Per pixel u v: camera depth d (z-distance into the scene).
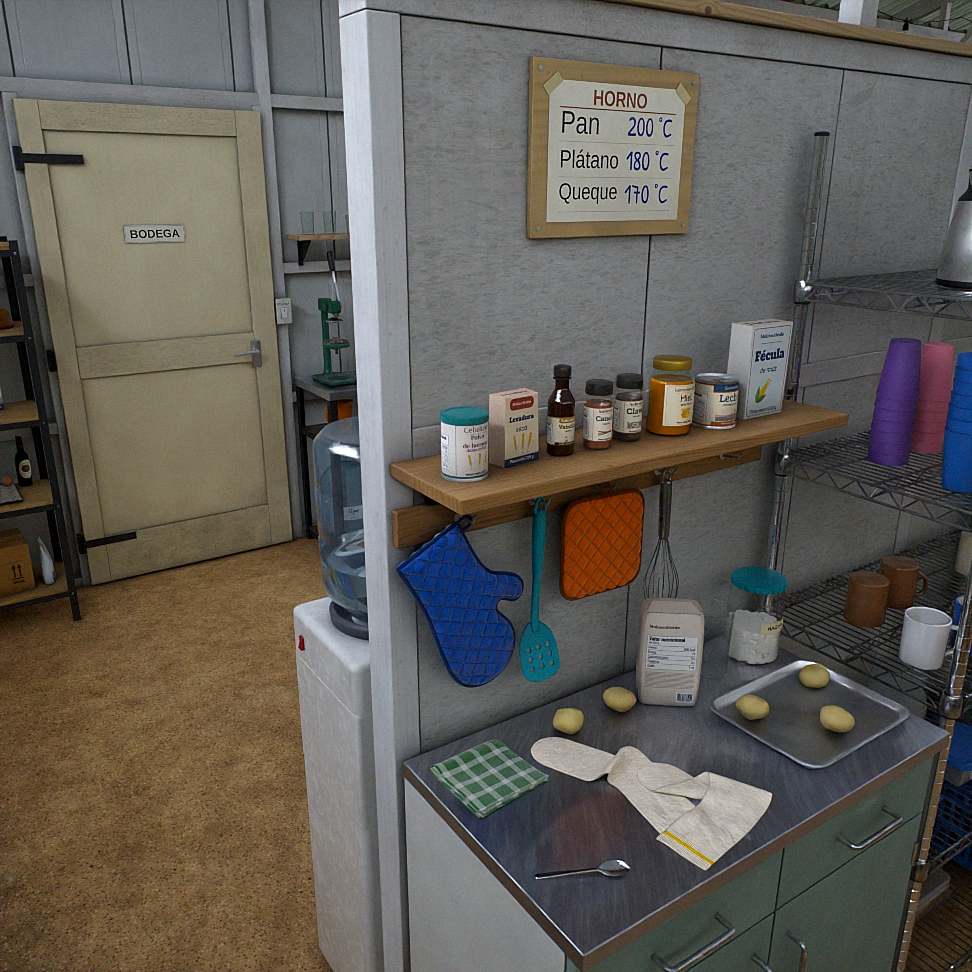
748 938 1.349
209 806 2.640
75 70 3.567
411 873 1.506
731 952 1.330
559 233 1.340
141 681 3.309
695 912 1.238
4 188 3.539
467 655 1.404
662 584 1.727
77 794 2.691
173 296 3.947
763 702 1.542
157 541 4.200
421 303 1.249
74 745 2.928
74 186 3.608
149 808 2.631
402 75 1.141
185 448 4.167
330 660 1.681
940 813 2.225
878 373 1.953
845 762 1.445
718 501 1.755
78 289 3.721
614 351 1.485
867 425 1.985
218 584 4.122
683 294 1.541
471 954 1.359
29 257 3.612
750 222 1.587
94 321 3.790
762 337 1.497
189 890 2.324
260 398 4.296
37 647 3.553
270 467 4.426
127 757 2.866
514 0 1.198
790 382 1.723
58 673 3.362
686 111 1.417
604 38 1.299
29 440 3.845
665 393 1.399
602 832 1.286
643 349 1.525
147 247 3.830
